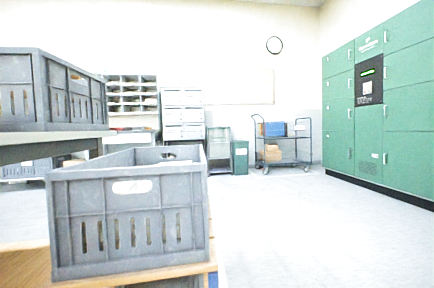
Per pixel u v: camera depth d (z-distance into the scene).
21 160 0.529
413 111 1.588
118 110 2.957
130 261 0.467
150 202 0.479
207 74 3.150
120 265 0.464
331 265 0.974
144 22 2.984
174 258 0.483
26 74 0.586
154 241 0.484
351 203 1.730
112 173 0.452
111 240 0.468
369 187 2.074
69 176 0.438
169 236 0.490
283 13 3.329
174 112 2.717
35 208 1.843
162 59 3.048
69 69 0.722
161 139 3.016
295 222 1.420
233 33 3.208
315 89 3.485
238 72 3.235
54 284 0.439
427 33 1.473
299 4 3.322
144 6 2.974
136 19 2.964
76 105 0.754
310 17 3.410
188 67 3.117
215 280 0.481
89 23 2.865
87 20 2.859
